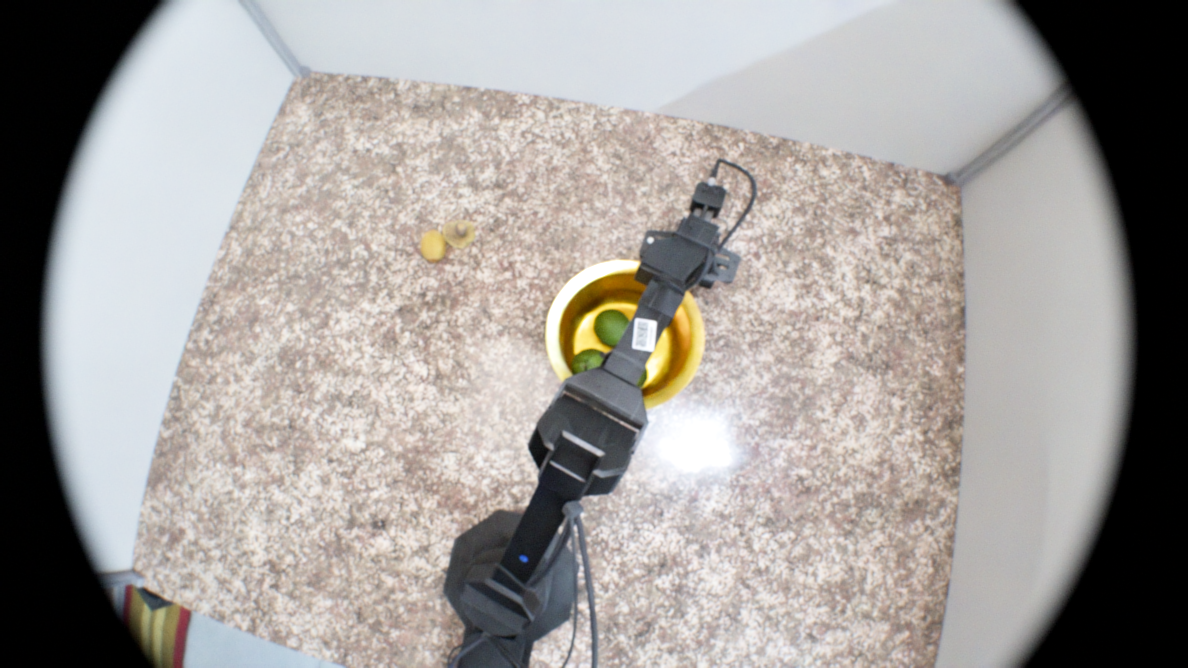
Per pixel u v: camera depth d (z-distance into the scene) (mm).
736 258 710
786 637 707
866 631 706
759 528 746
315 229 866
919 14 581
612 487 454
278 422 784
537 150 902
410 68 909
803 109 824
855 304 832
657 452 774
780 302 832
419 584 727
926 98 723
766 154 900
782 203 876
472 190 882
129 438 713
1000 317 736
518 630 586
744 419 786
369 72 936
